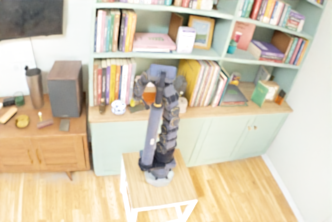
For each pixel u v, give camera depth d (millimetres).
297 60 1668
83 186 1701
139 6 1097
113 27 1159
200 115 1556
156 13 1430
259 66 1963
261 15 1323
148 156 1109
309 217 1616
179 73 1723
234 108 1687
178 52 1383
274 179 2083
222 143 1878
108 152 1587
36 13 1130
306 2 1496
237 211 1764
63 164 1495
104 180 1787
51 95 1278
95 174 1811
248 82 2044
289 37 1520
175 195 1278
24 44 1298
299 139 1804
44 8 1129
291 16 1360
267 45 1653
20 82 1469
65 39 1386
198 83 1486
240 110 1682
